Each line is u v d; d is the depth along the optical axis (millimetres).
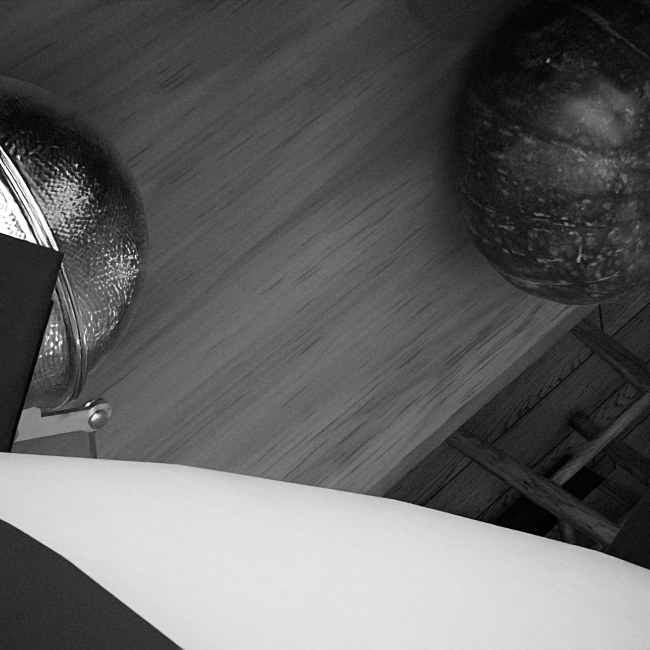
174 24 261
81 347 207
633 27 291
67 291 201
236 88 278
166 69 265
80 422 263
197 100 273
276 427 334
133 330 290
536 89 292
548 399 2378
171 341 299
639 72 289
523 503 2453
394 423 365
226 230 294
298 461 346
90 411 263
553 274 308
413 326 351
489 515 2428
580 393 2438
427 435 377
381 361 349
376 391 353
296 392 333
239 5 269
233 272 301
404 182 324
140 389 299
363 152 310
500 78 298
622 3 294
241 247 299
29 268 62
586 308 399
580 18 293
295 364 328
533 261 308
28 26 242
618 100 288
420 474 2231
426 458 2222
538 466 2459
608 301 325
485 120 300
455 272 352
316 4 282
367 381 349
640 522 71
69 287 201
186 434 315
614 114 288
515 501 2458
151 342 295
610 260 303
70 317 203
